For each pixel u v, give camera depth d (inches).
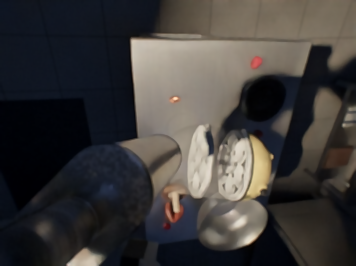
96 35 46.98
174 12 47.65
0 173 57.43
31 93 49.93
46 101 51.16
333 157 68.05
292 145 71.13
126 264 3.52
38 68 47.88
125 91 53.54
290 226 67.53
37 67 47.76
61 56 47.61
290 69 19.90
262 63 19.16
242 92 20.09
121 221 4.02
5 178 58.20
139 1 45.58
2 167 56.60
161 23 48.17
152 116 19.58
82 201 4.07
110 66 50.32
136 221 3.98
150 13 46.92
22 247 2.98
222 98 20.00
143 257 3.55
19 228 2.98
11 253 3.00
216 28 50.69
